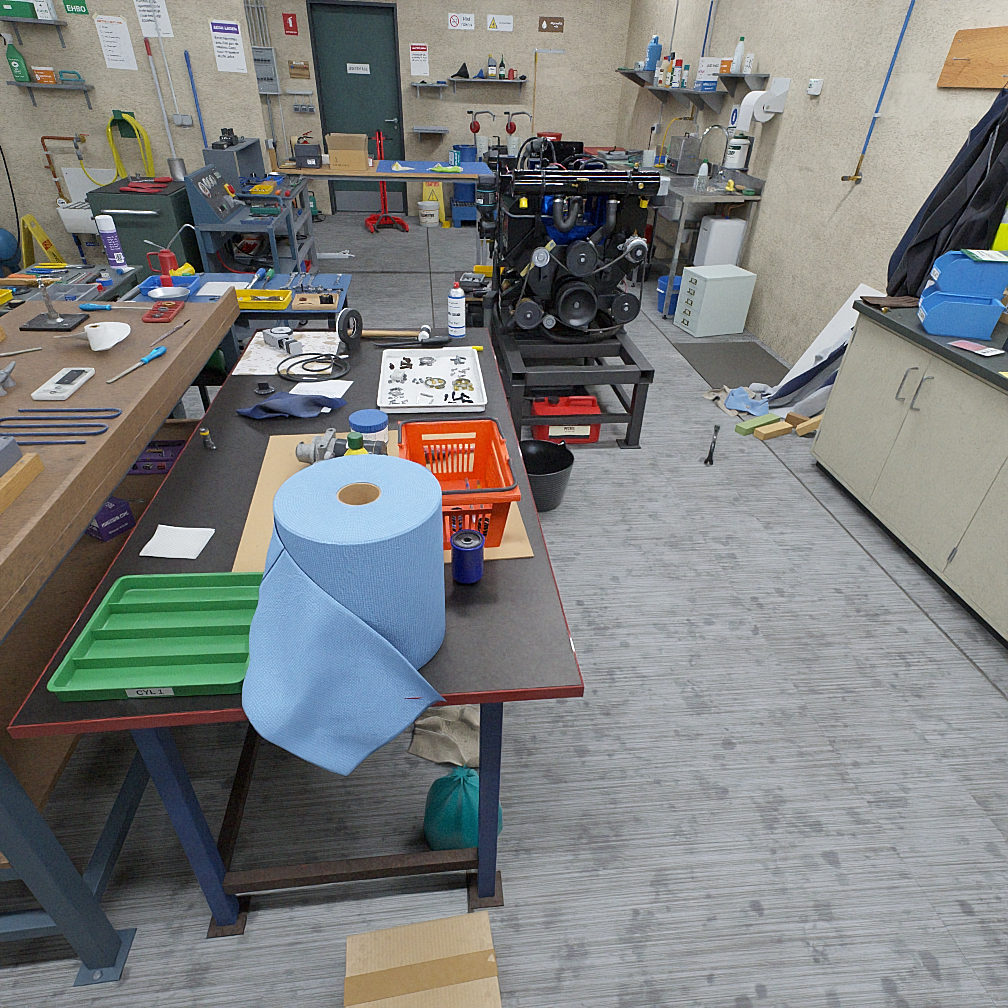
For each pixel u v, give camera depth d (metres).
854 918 1.569
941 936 1.547
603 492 3.103
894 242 3.535
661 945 1.505
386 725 1.077
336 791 1.793
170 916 1.534
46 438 1.545
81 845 1.666
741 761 1.905
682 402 3.980
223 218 4.048
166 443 2.455
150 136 5.179
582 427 3.442
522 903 1.568
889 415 2.759
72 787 1.794
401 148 8.346
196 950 1.478
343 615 0.983
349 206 8.679
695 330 4.938
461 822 1.550
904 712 2.072
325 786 1.805
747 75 4.715
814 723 2.025
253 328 4.501
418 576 1.002
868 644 2.313
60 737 1.410
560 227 3.059
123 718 1.021
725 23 5.385
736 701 2.085
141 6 4.751
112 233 2.875
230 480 1.602
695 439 3.579
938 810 1.803
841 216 3.964
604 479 3.203
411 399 2.013
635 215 3.203
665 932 1.527
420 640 1.078
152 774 1.181
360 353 2.334
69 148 5.179
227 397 1.996
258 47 7.463
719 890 1.607
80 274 2.856
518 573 1.333
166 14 4.786
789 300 4.535
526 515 1.508
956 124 3.133
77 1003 1.399
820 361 3.841
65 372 1.851
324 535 0.923
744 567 2.654
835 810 1.790
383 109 8.116
